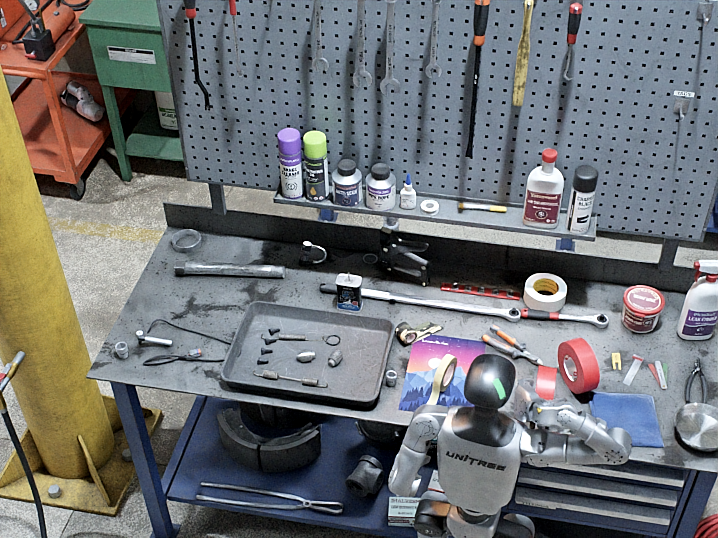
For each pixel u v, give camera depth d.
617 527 2.826
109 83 4.455
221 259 3.095
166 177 4.887
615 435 2.227
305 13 2.529
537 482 2.696
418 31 2.503
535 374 2.741
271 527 3.411
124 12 4.269
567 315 2.889
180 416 3.773
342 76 2.638
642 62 2.443
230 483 3.320
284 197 2.858
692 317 2.771
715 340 2.837
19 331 2.999
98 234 4.565
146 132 4.870
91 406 3.375
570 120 2.596
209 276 3.037
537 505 2.826
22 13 4.564
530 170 2.730
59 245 4.508
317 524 3.226
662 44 2.400
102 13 4.262
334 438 3.459
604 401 2.648
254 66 2.670
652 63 2.440
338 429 3.488
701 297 2.716
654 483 2.656
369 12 2.493
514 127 2.644
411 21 2.487
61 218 4.651
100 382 3.899
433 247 3.056
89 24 4.258
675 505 2.704
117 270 4.383
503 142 2.684
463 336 2.848
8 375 2.987
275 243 3.151
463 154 2.737
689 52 2.401
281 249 3.130
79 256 4.452
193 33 2.572
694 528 2.753
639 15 2.361
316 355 2.790
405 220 4.640
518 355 2.773
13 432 3.061
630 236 4.554
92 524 3.420
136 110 5.323
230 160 2.912
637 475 2.593
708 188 2.659
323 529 3.406
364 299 2.962
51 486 3.471
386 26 2.511
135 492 3.518
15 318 2.960
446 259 3.080
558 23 2.415
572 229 2.731
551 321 2.893
